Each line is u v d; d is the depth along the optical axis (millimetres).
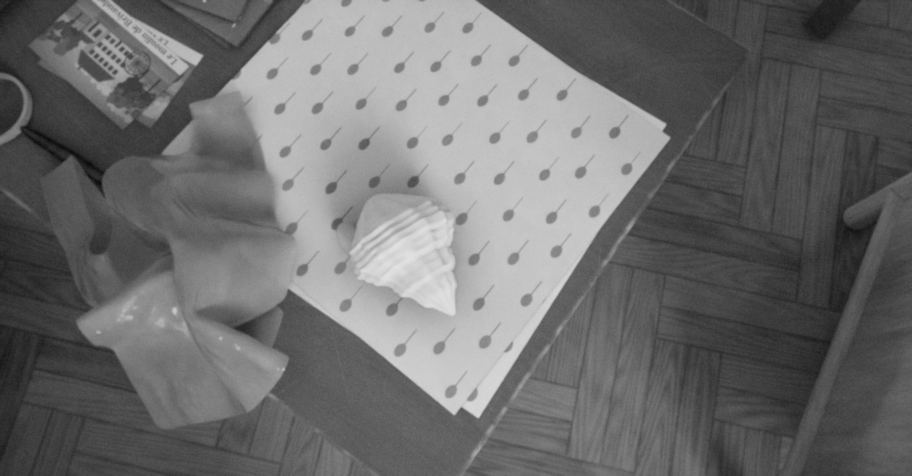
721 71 784
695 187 1086
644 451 993
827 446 825
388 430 693
